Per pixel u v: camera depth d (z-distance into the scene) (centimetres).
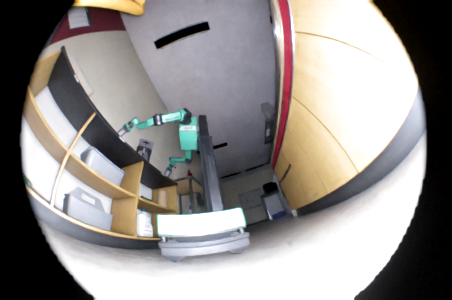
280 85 76.6
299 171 85.8
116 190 54.6
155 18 108.1
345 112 30.6
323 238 17.5
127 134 118.7
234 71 231.1
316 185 62.8
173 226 41.2
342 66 22.8
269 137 271.3
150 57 165.1
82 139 50.3
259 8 123.7
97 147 63.2
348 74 21.8
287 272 10.9
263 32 167.6
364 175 25.4
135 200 64.1
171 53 173.5
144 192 116.9
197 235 40.8
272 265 17.0
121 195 61.5
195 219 46.0
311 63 38.9
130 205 61.7
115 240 32.1
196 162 380.7
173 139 260.8
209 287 11.3
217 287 11.2
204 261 33.0
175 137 275.4
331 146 44.5
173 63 190.0
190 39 162.2
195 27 146.1
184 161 143.8
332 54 24.4
